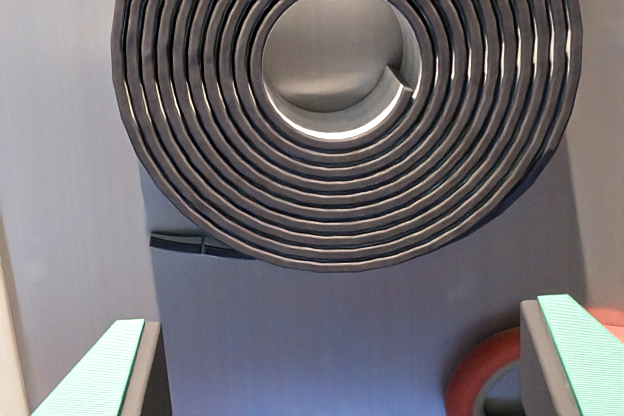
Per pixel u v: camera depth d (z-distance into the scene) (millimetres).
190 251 297
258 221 270
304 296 306
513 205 296
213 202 270
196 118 266
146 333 155
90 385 143
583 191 294
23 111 298
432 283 303
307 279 305
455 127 262
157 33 274
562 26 255
